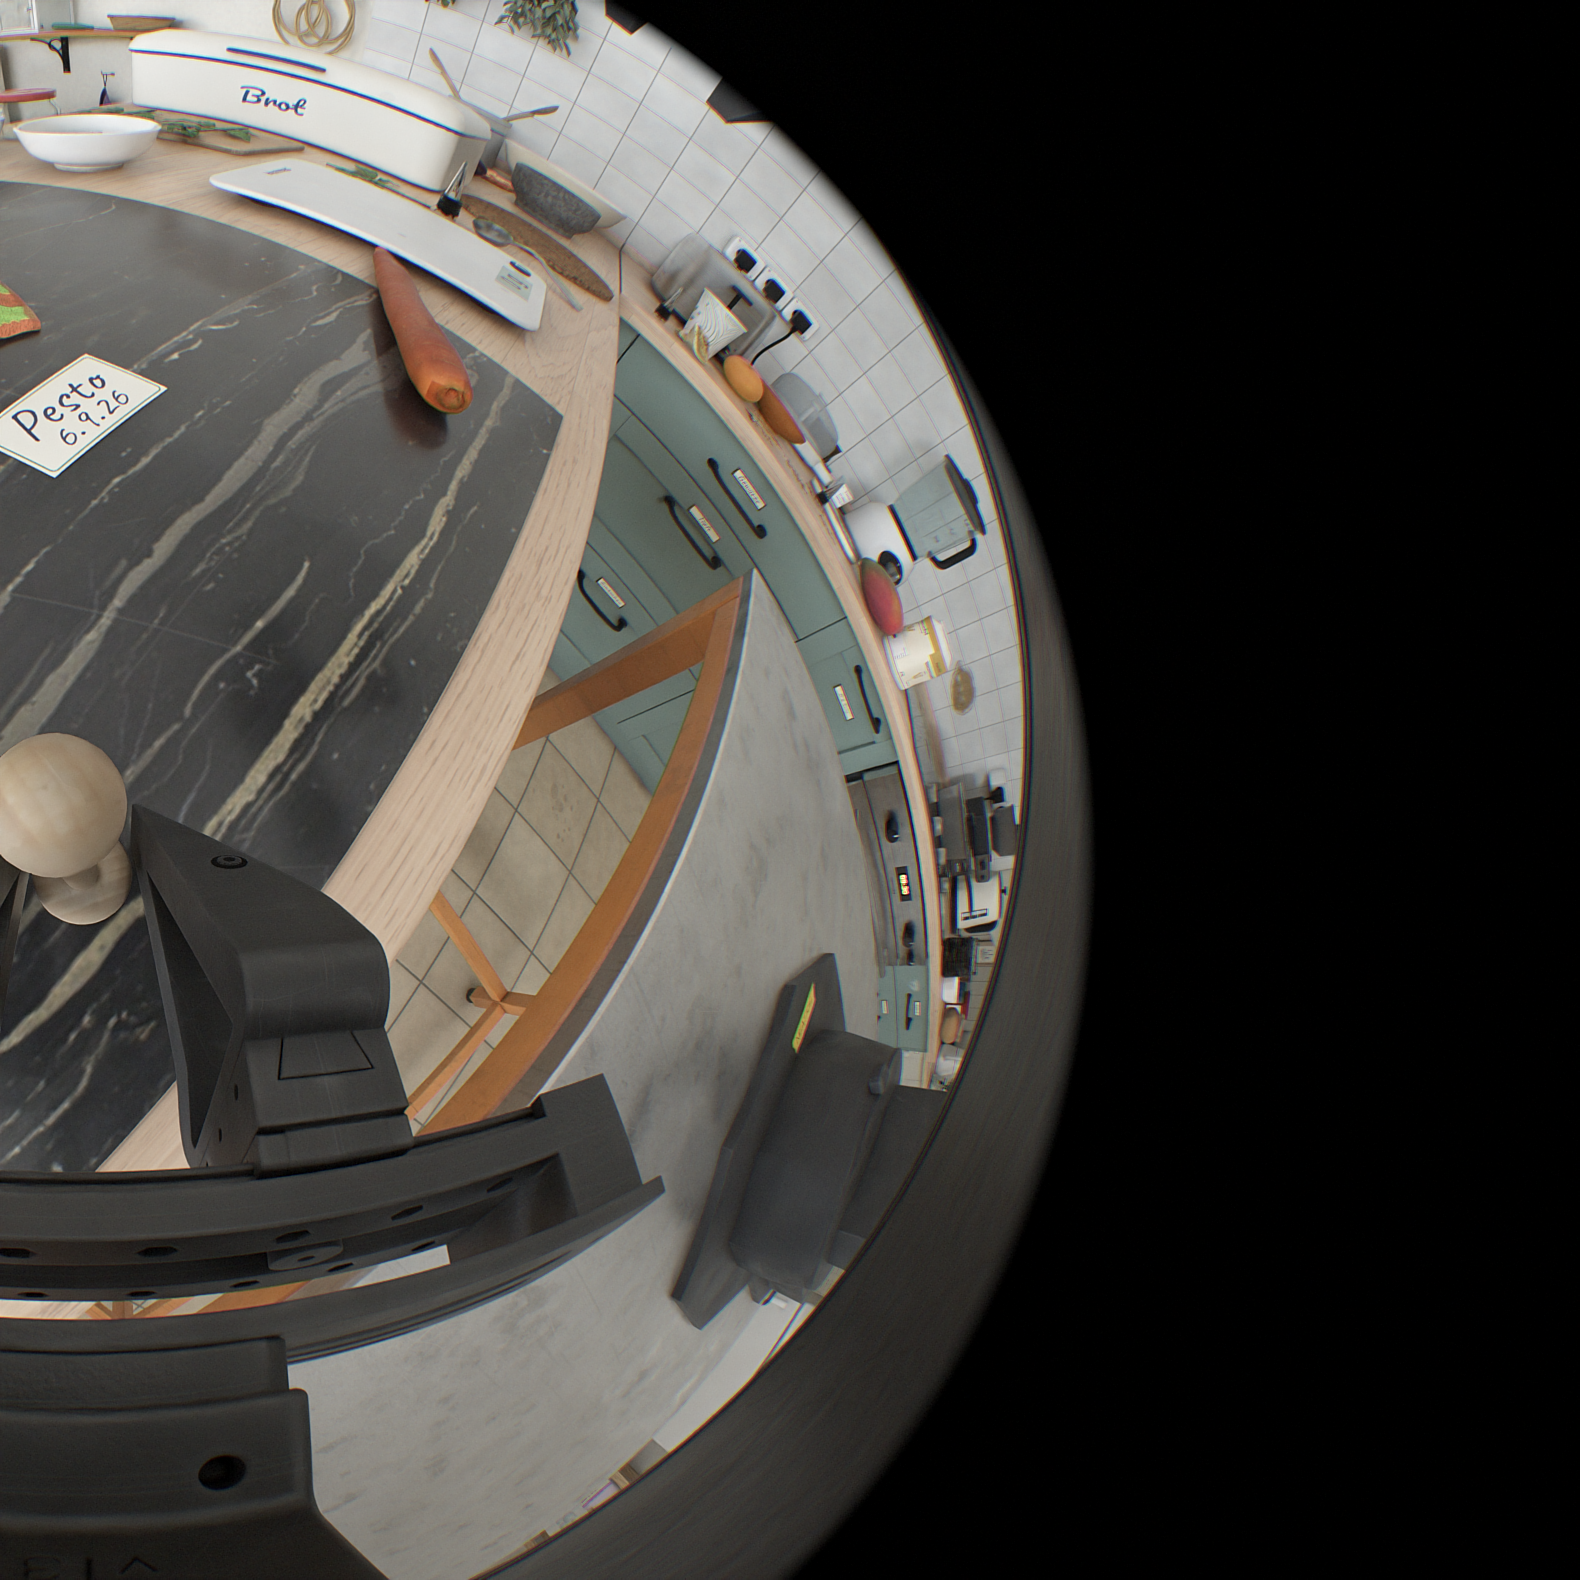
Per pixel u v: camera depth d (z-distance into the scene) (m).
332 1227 0.058
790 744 0.133
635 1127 0.127
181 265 0.182
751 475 0.240
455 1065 0.881
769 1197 0.088
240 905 0.088
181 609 0.165
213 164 0.202
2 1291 0.073
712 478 0.317
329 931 0.078
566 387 0.174
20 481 0.171
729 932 0.130
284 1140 0.063
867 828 0.294
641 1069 0.129
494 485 0.167
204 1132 0.093
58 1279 0.072
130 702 0.164
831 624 0.238
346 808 0.159
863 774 0.285
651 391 0.302
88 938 0.159
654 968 0.132
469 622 0.162
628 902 0.154
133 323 0.177
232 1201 0.058
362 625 0.163
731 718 0.136
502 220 0.189
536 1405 0.115
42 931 0.160
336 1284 0.134
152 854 0.123
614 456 0.467
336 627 0.163
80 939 0.159
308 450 0.169
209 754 0.162
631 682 0.302
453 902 1.034
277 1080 0.069
